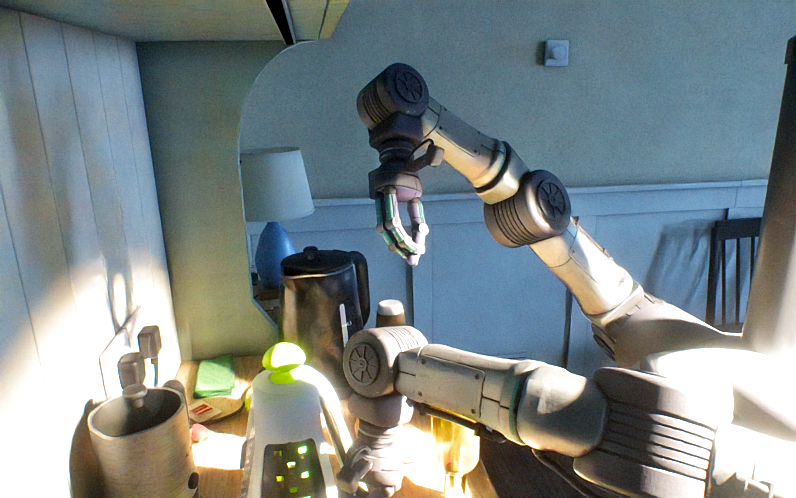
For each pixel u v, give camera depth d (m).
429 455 0.760
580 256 0.707
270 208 1.554
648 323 0.687
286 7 0.485
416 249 0.571
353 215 1.959
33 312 0.519
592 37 1.931
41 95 0.561
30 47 0.543
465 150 0.637
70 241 0.608
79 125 0.651
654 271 2.237
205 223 0.990
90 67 0.694
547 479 2.047
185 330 1.040
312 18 0.636
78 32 0.663
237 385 0.971
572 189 2.046
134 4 0.501
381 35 1.818
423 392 0.459
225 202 0.985
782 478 0.374
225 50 0.915
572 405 0.379
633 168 2.098
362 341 0.492
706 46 2.007
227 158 0.964
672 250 2.223
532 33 1.894
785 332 0.567
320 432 0.557
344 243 1.995
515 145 1.998
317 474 0.556
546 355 2.267
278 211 1.561
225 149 0.959
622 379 0.375
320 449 0.556
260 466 0.545
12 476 0.466
